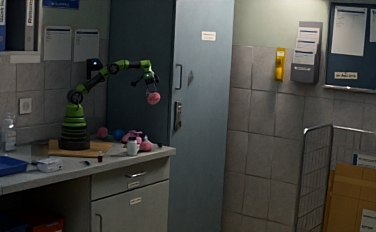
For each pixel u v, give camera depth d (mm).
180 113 3276
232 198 3925
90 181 2664
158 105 3264
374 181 3222
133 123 3392
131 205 2938
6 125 2880
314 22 3425
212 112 3589
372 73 3228
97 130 3443
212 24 3451
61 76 3164
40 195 2904
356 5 3238
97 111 3455
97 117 3462
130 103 3390
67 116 2899
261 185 3777
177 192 3382
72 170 2499
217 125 3662
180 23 3175
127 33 3348
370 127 3289
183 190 3433
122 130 3452
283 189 3681
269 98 3674
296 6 3489
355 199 3297
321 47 3422
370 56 3224
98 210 2726
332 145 3397
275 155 3691
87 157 2769
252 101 3751
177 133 3299
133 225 2974
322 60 3426
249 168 3818
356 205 3293
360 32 3243
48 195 2864
